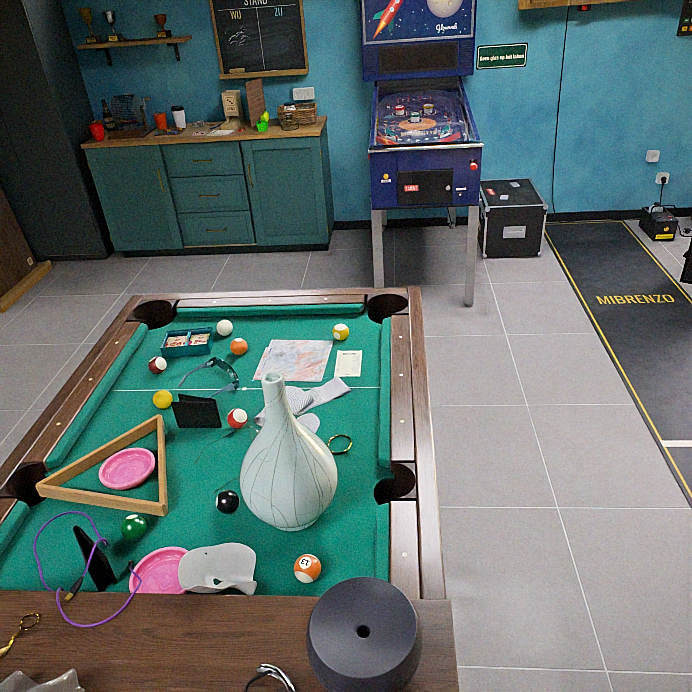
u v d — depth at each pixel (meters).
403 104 3.767
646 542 2.020
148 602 1.003
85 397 1.563
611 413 2.582
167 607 0.993
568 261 3.835
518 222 3.793
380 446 1.333
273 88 4.036
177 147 3.855
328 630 0.825
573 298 3.440
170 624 0.966
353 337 1.795
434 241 4.259
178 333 1.838
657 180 4.169
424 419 1.395
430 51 3.652
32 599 1.024
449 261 3.966
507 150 4.157
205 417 1.463
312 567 1.069
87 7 3.799
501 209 3.753
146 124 4.001
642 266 3.706
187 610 0.985
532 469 2.337
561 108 3.981
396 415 1.414
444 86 3.926
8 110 3.788
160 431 1.434
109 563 1.161
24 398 2.980
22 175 4.016
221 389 1.571
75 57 3.985
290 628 0.946
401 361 1.602
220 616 0.972
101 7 3.835
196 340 1.812
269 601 0.989
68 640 0.955
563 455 2.390
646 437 2.443
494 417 2.613
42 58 3.613
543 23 3.713
